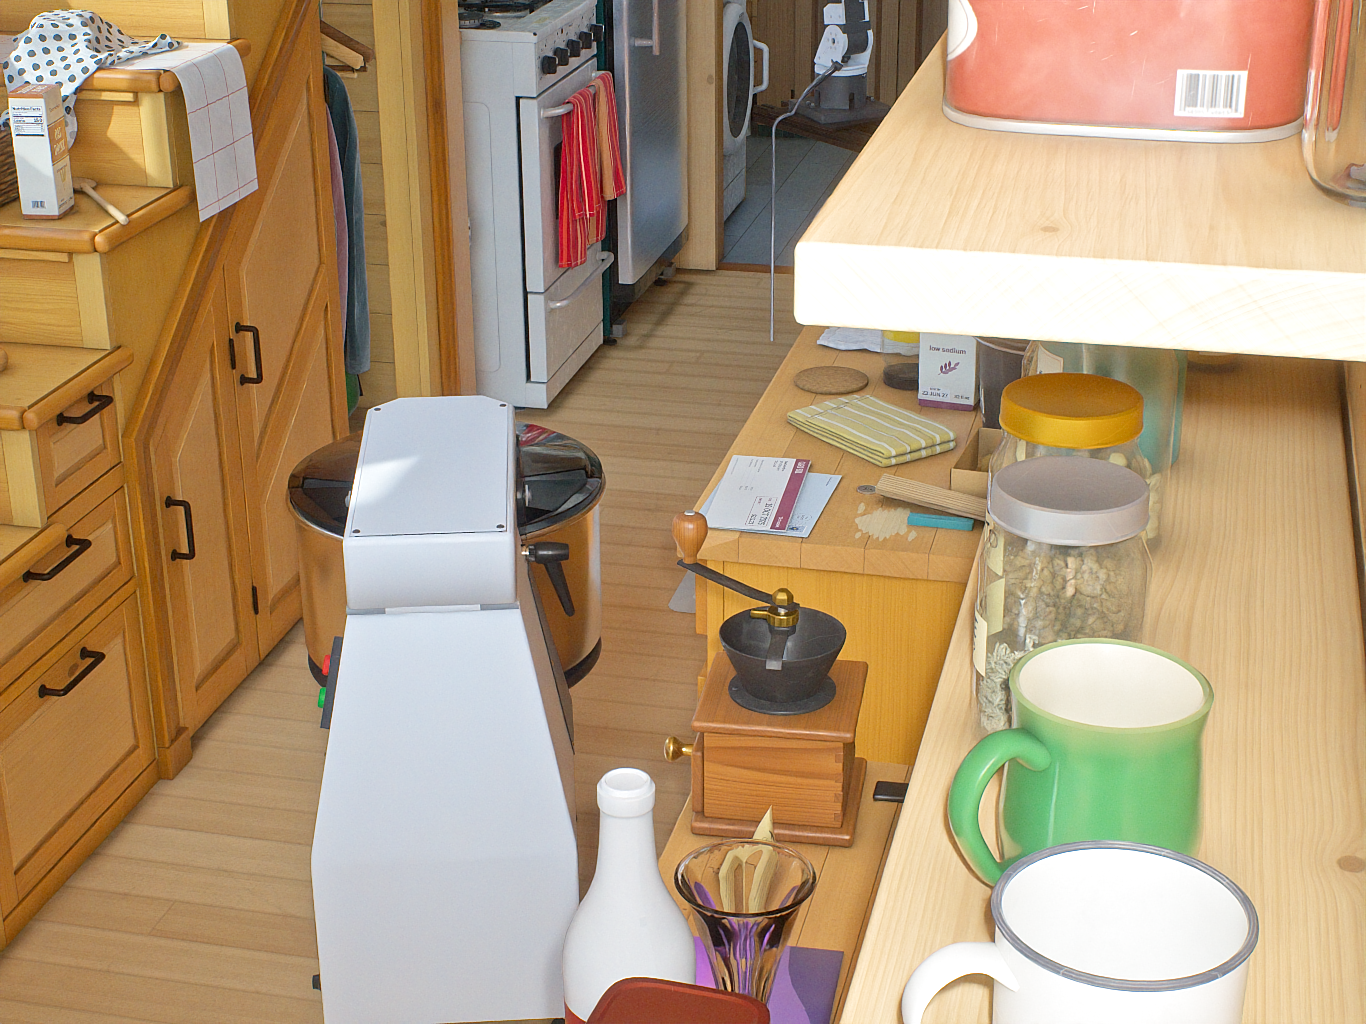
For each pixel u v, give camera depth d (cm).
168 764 365.6
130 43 365.3
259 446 398.2
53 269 335.1
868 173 66.4
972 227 60.8
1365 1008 82.3
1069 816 84.5
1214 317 57.5
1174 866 77.0
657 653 408.8
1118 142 69.8
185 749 370.5
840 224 61.2
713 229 627.9
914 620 239.7
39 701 326.2
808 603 242.0
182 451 366.2
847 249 59.3
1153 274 57.5
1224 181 65.2
